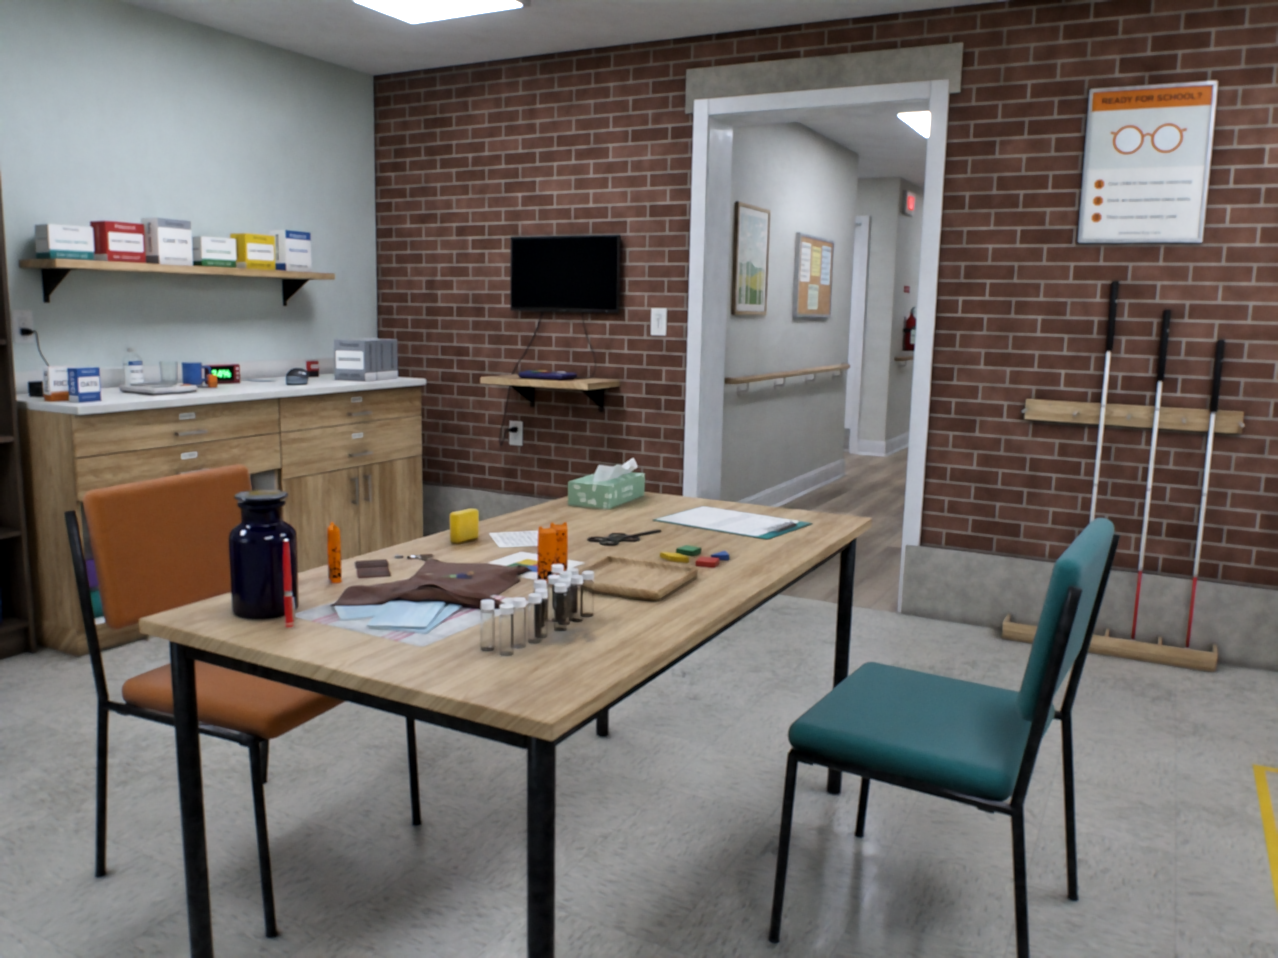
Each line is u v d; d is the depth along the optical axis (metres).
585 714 1.317
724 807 2.554
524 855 2.308
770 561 2.080
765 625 4.059
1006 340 3.933
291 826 2.410
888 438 9.127
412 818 2.432
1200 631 3.717
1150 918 2.096
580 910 2.099
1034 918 2.094
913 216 9.042
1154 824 2.495
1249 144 3.459
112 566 2.079
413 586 1.719
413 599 1.686
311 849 2.310
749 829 2.446
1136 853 2.356
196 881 1.692
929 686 2.160
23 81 3.660
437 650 1.498
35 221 3.755
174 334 4.341
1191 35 3.497
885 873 2.260
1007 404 3.963
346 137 5.116
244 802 2.520
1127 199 3.658
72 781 2.602
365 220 5.295
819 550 2.185
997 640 3.922
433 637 1.554
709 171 4.433
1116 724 3.118
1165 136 3.572
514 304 4.954
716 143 4.470
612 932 2.026
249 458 4.023
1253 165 3.462
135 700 2.078
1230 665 3.673
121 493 2.112
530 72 4.789
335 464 4.449
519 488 5.144
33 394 3.615
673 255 4.563
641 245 4.632
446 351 5.250
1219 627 3.685
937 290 4.033
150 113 4.132
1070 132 3.725
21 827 2.363
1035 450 3.936
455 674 1.402
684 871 2.255
